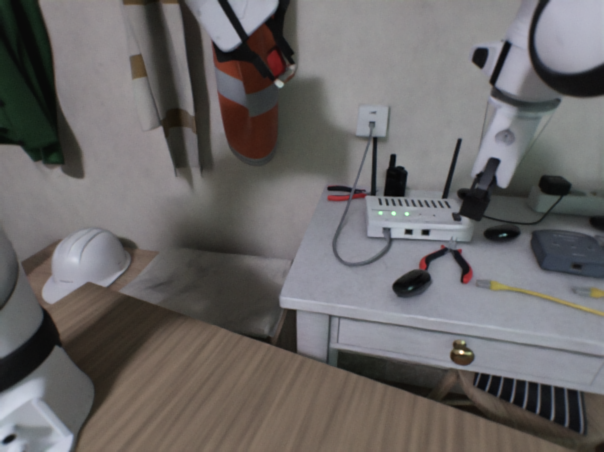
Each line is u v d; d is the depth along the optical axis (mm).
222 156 1018
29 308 365
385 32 781
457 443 402
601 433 655
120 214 1213
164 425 424
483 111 810
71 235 1057
